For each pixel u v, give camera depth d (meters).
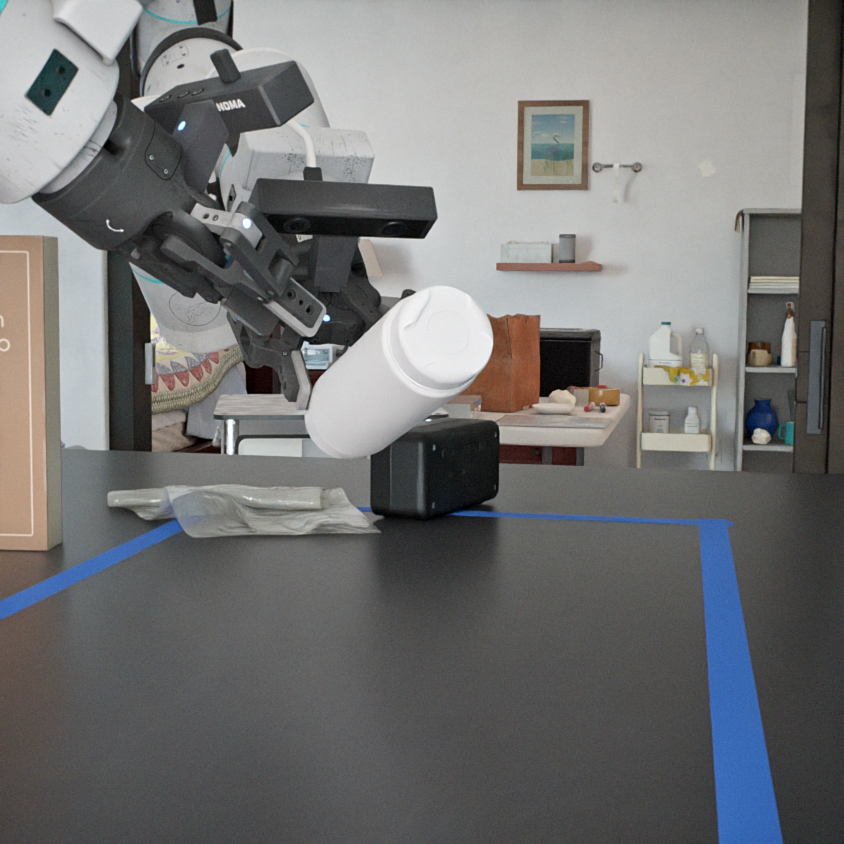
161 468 1.591
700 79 6.420
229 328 1.233
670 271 6.520
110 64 0.740
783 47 6.344
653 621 0.902
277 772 0.623
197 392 5.856
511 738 0.671
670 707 0.722
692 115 6.441
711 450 6.266
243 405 2.833
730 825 0.566
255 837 0.551
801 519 1.289
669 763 0.638
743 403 6.160
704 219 6.472
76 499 1.369
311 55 6.730
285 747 0.656
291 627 0.879
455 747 0.658
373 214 0.968
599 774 0.623
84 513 1.289
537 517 1.286
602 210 6.551
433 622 0.894
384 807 0.583
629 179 6.516
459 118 6.631
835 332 2.230
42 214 2.421
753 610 0.934
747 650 0.833
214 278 0.814
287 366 0.958
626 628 0.883
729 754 0.650
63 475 1.530
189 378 5.808
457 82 6.618
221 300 0.871
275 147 1.040
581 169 6.531
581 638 0.858
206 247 0.796
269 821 0.567
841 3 2.223
